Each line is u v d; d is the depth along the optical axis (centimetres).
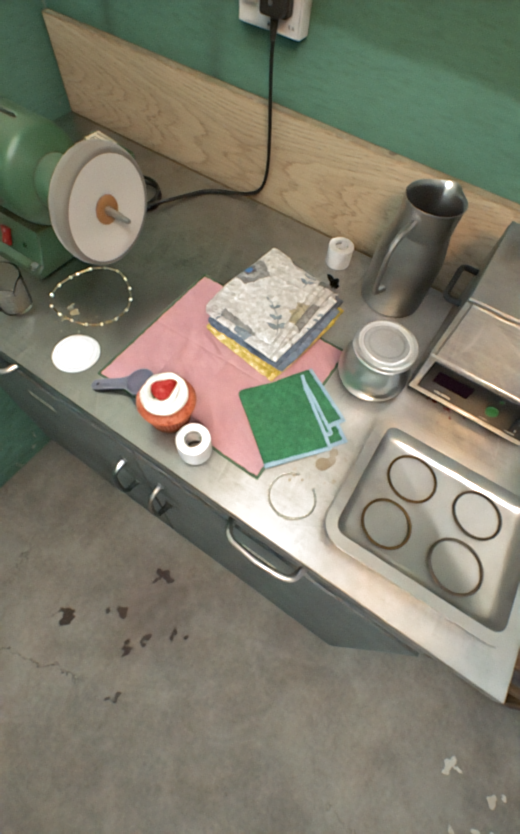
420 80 51.0
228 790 100.7
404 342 51.2
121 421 52.7
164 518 113.0
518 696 100.7
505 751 108.3
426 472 52.1
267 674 113.0
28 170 50.2
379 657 116.8
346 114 58.7
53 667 110.4
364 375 51.6
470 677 41.5
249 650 115.5
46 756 101.5
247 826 97.8
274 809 99.6
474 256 61.1
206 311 57.7
